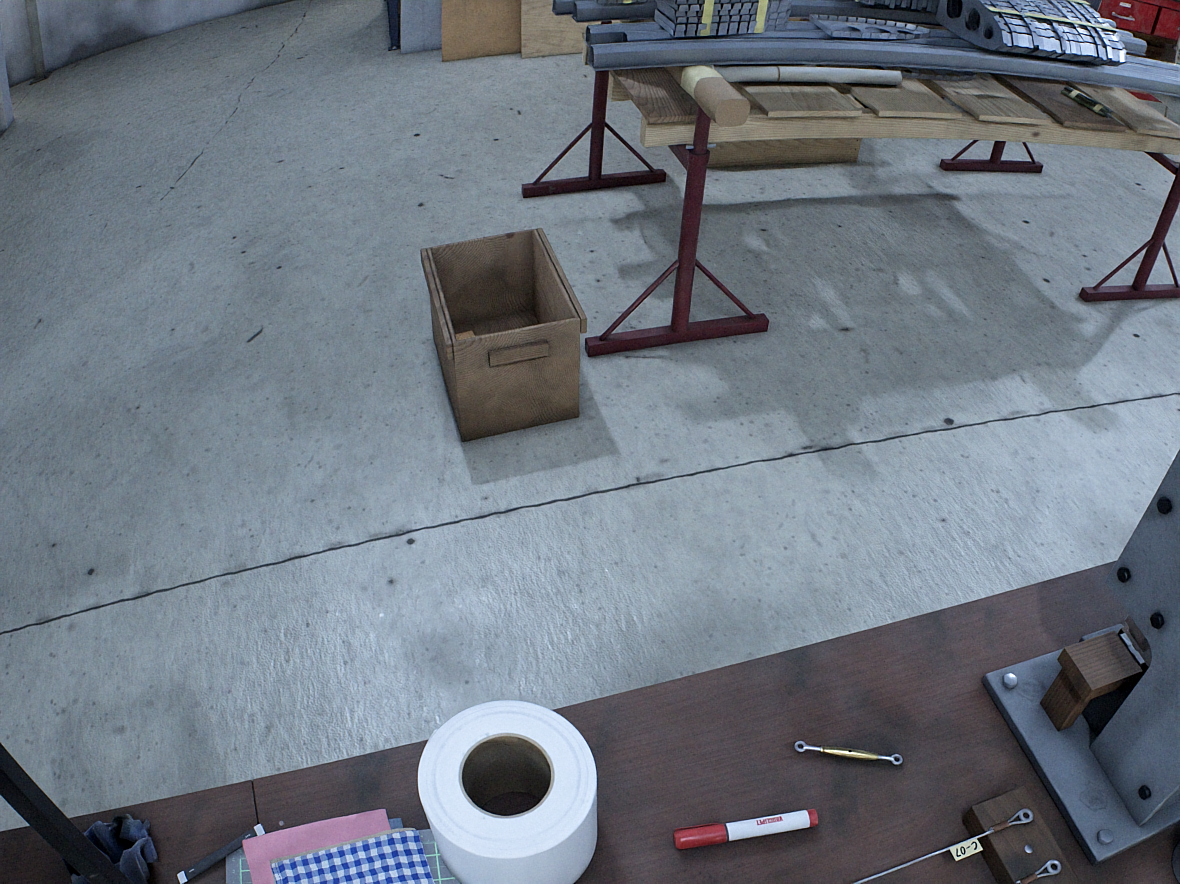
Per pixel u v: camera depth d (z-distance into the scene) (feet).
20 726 4.740
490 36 12.827
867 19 8.228
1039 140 8.710
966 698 3.339
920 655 3.434
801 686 3.266
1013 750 3.222
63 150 10.288
